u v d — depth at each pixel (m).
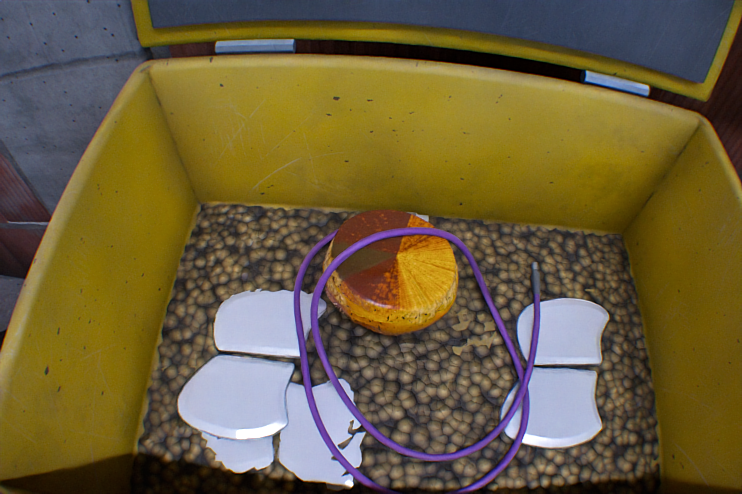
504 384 0.359
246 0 0.275
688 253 0.322
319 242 0.417
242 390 0.346
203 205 0.445
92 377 0.265
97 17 0.351
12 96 0.426
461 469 0.323
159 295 0.371
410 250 0.353
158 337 0.369
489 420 0.343
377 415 0.345
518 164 0.373
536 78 0.302
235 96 0.329
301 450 0.328
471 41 0.297
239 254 0.417
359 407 0.347
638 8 0.249
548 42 0.284
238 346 0.366
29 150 0.514
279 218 0.439
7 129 0.475
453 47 0.304
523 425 0.331
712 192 0.288
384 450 0.331
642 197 0.388
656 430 0.335
